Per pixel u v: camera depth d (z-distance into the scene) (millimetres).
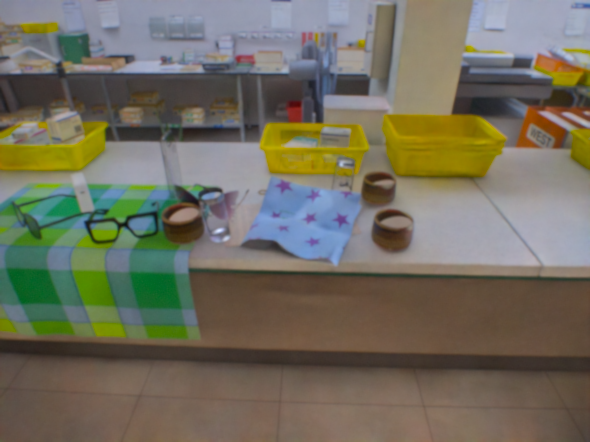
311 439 1473
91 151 1227
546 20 3956
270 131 1277
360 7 3972
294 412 1568
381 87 1885
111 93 4543
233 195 1036
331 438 1477
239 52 4252
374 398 1621
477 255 809
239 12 4040
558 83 3511
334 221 885
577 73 3430
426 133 1265
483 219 933
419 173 1135
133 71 3811
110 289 830
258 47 4218
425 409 1577
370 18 1735
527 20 3965
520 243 846
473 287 1485
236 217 934
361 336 1652
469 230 891
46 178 1128
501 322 1579
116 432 1491
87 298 848
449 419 1539
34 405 1582
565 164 1222
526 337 1621
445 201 1009
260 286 1523
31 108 4411
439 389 1656
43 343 1758
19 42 4084
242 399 1617
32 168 1175
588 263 785
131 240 843
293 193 959
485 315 1561
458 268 790
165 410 1572
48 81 4491
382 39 1656
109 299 847
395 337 1648
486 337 1629
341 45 4175
